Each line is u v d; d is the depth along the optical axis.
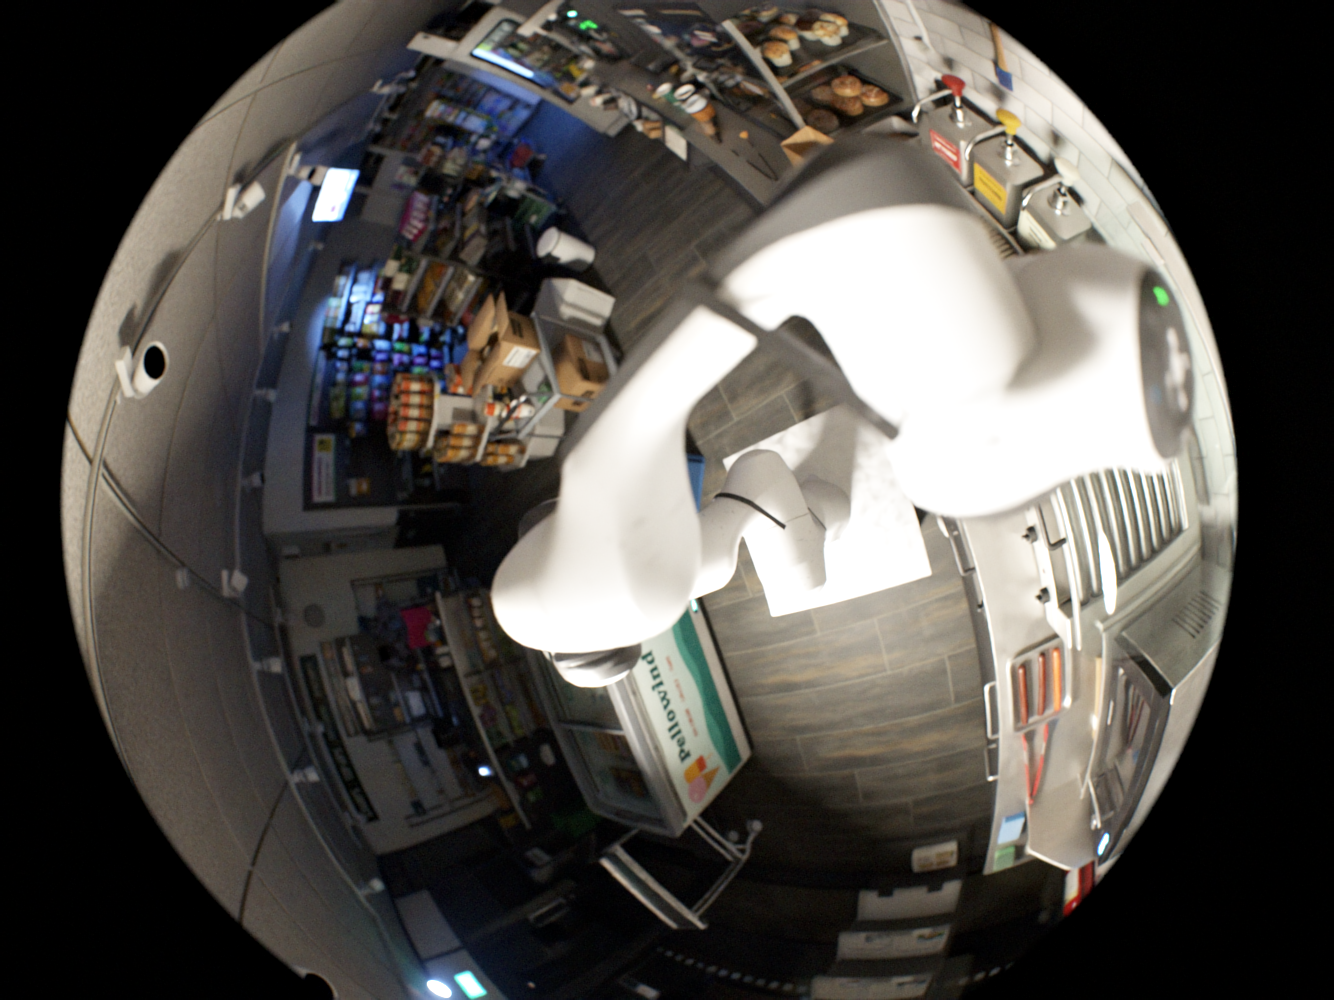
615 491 0.178
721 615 2.011
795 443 0.842
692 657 1.784
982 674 0.916
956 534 0.857
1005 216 0.323
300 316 3.051
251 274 0.966
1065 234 0.182
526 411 1.794
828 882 1.291
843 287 0.102
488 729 2.602
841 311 0.112
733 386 1.897
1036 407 0.069
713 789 1.469
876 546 0.722
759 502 0.498
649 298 2.236
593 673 0.328
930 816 1.071
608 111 2.017
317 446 2.996
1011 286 0.069
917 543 0.658
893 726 1.337
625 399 0.163
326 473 3.016
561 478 2.908
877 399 0.126
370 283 3.674
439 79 2.185
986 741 0.878
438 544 4.372
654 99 0.950
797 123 0.491
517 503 3.396
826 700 1.594
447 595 2.875
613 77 1.110
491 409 1.757
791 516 0.499
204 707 0.437
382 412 3.538
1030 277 0.073
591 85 1.359
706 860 2.041
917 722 1.255
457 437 2.207
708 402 2.005
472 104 2.961
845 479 0.766
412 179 3.134
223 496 1.171
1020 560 0.459
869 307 0.100
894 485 0.691
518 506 3.385
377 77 0.908
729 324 0.128
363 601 3.694
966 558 0.772
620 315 2.415
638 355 0.151
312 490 2.832
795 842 1.611
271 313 1.752
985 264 0.067
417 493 3.854
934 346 0.089
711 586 0.482
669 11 0.238
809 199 0.086
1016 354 0.073
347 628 3.384
